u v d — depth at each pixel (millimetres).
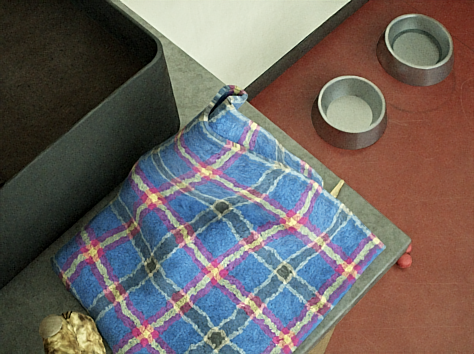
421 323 1350
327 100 1563
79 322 528
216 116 487
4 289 597
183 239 549
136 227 578
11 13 641
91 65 605
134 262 565
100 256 569
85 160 557
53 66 607
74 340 481
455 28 1666
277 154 536
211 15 1227
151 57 583
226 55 1375
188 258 550
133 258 567
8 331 580
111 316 555
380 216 607
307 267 576
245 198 542
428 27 1628
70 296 591
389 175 1498
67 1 641
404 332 1345
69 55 611
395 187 1485
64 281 574
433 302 1367
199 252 551
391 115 1564
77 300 573
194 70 687
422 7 1700
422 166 1503
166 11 1115
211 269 555
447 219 1444
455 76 1602
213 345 541
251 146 511
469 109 1560
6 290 597
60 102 589
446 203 1461
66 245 582
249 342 542
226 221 555
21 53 617
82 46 615
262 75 1555
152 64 536
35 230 571
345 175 1505
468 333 1332
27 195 526
